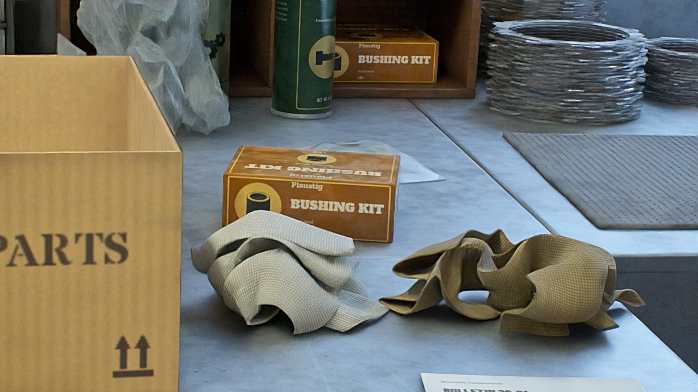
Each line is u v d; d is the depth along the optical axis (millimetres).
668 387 1019
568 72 1748
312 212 1292
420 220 1365
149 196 919
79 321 930
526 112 1769
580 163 1572
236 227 1107
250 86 1823
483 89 1931
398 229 1335
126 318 936
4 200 901
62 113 1194
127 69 1190
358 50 1861
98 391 945
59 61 1183
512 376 1017
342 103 1814
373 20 2038
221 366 1018
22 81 1180
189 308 1121
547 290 1072
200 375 1002
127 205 918
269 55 1813
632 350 1082
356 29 1935
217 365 1020
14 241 908
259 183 1289
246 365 1022
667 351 1083
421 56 1878
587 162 1578
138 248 926
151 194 919
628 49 1767
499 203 1430
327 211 1291
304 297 1068
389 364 1035
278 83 1724
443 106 1824
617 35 1851
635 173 1544
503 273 1106
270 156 1351
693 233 1365
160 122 990
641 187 1492
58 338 930
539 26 1875
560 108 1761
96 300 929
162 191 920
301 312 1064
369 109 1790
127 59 1189
